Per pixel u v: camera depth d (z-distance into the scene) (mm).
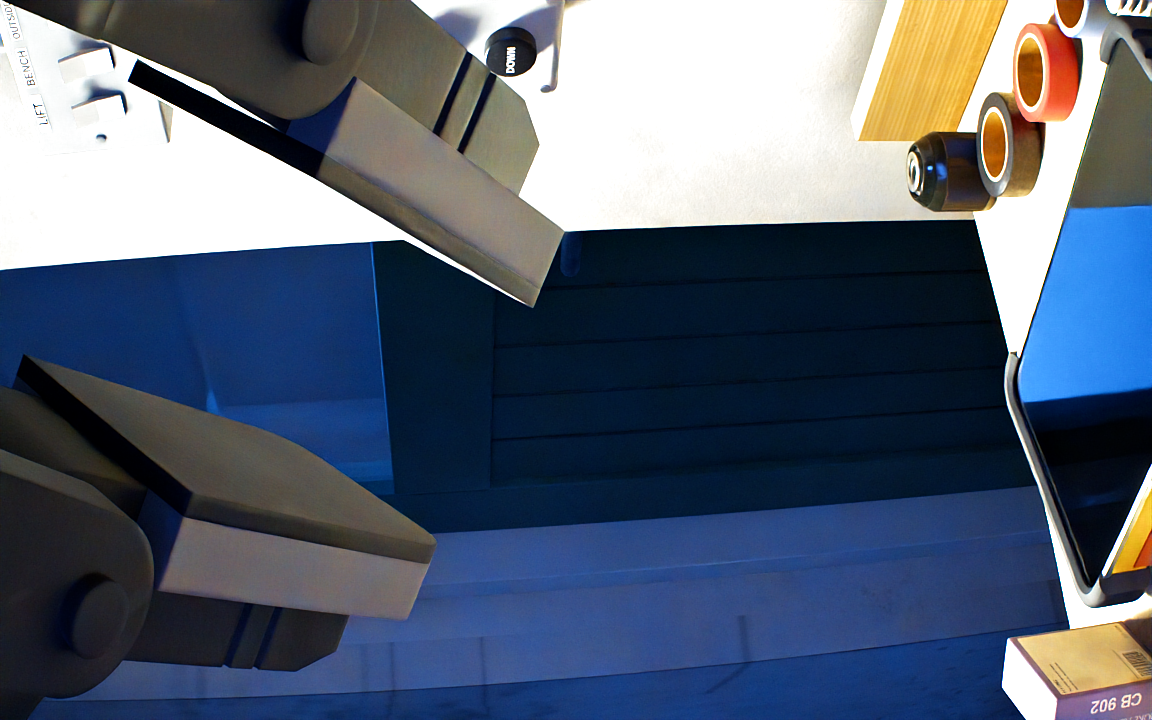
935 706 2047
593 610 1755
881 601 1793
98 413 93
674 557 1748
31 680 78
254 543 95
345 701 1699
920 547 1794
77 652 79
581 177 891
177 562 88
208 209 869
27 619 76
